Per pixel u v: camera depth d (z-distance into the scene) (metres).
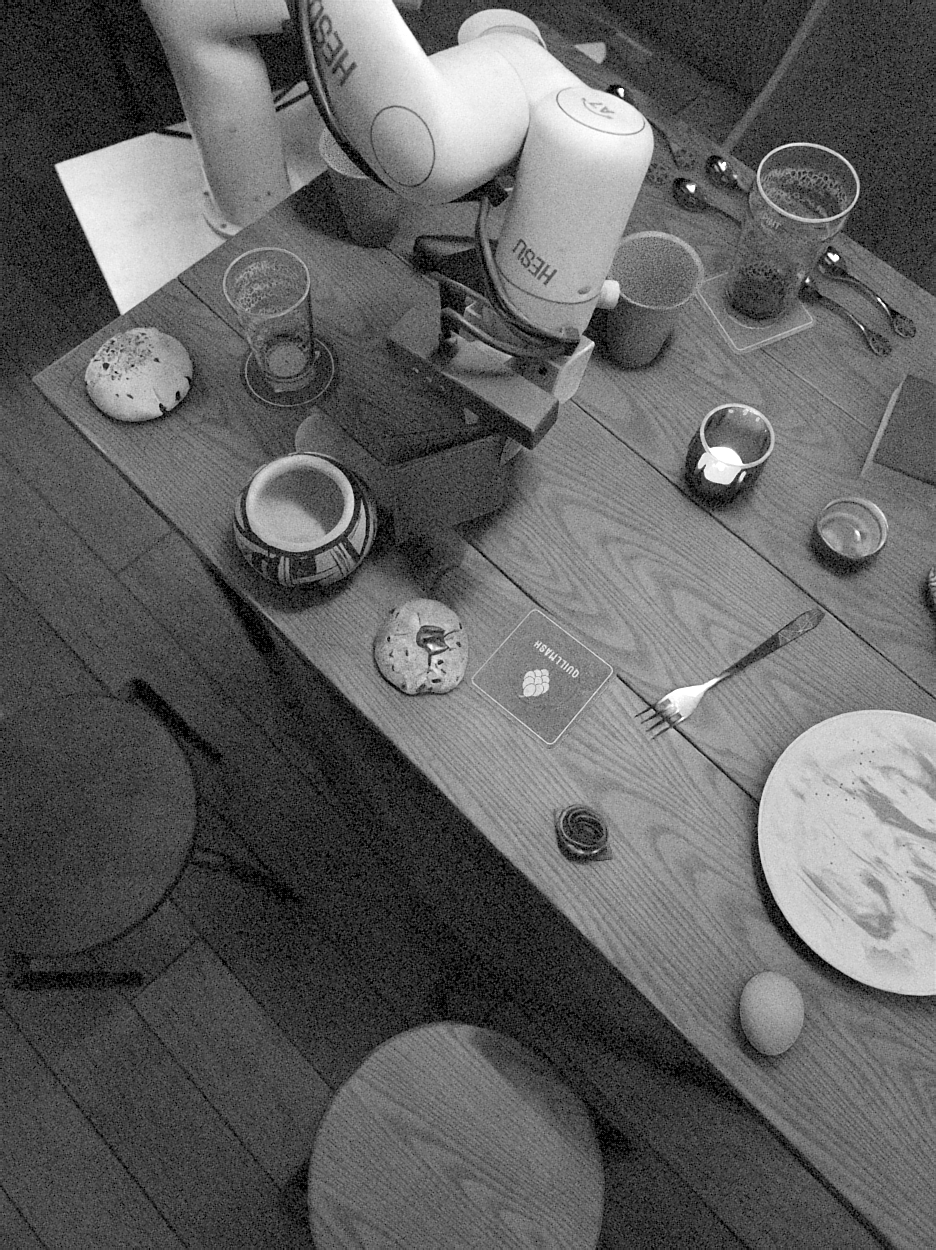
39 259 1.852
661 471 0.845
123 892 0.995
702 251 0.935
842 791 0.736
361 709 0.761
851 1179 0.647
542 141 0.530
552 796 0.738
